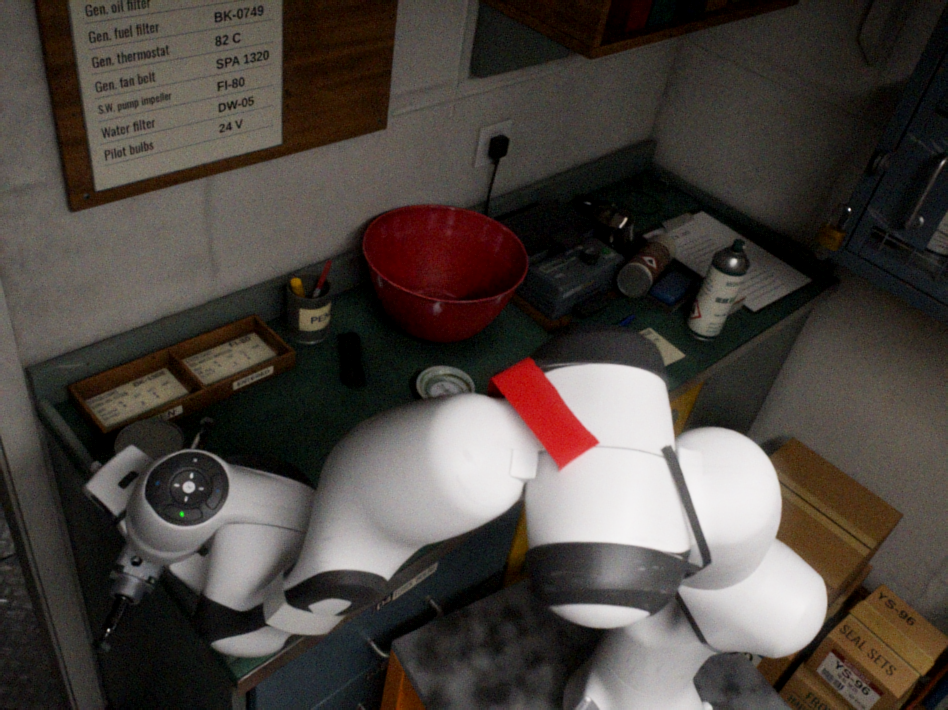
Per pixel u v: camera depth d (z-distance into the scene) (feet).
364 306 5.138
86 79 3.446
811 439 6.836
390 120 4.800
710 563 2.039
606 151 6.557
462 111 5.170
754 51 6.026
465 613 3.926
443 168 5.344
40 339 4.054
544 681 3.739
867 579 6.934
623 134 6.587
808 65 5.790
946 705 6.818
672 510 1.980
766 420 7.081
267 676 3.472
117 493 2.955
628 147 6.748
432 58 4.757
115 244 4.039
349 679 4.128
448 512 2.000
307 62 4.135
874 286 6.011
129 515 2.859
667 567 1.923
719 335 5.445
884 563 6.765
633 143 6.766
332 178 4.744
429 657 3.742
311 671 3.781
